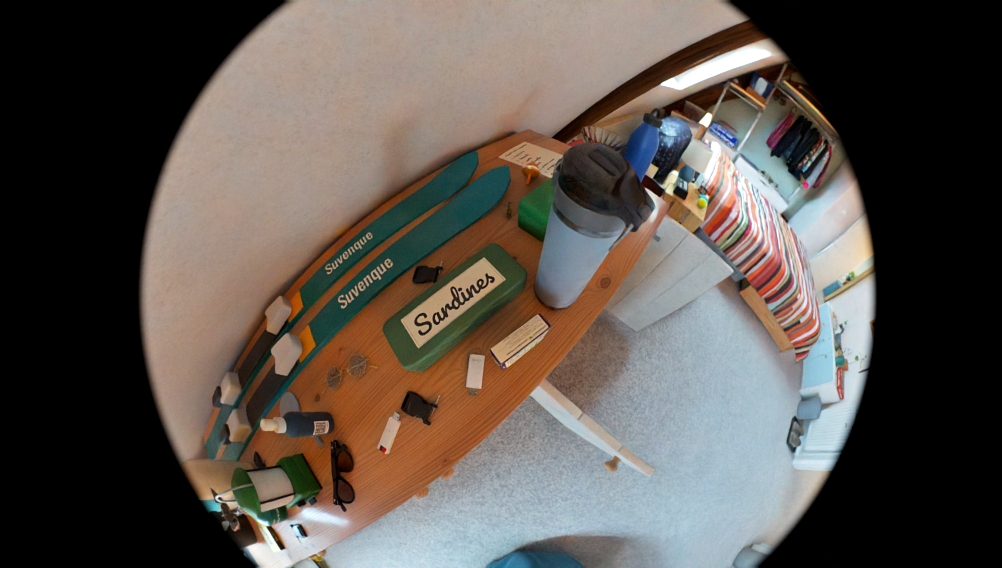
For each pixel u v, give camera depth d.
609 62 0.358
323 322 0.339
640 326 0.988
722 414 0.826
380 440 0.259
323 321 0.340
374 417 0.283
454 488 0.774
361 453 0.253
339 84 0.116
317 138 0.164
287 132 0.115
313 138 0.158
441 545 0.603
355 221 0.496
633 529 0.598
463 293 0.317
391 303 0.371
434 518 0.685
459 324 0.297
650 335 1.089
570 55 0.284
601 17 0.152
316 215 0.314
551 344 0.337
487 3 0.098
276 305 0.309
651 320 0.893
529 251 0.414
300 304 0.353
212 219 0.083
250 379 0.268
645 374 0.997
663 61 0.374
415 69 0.171
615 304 1.018
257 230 0.182
